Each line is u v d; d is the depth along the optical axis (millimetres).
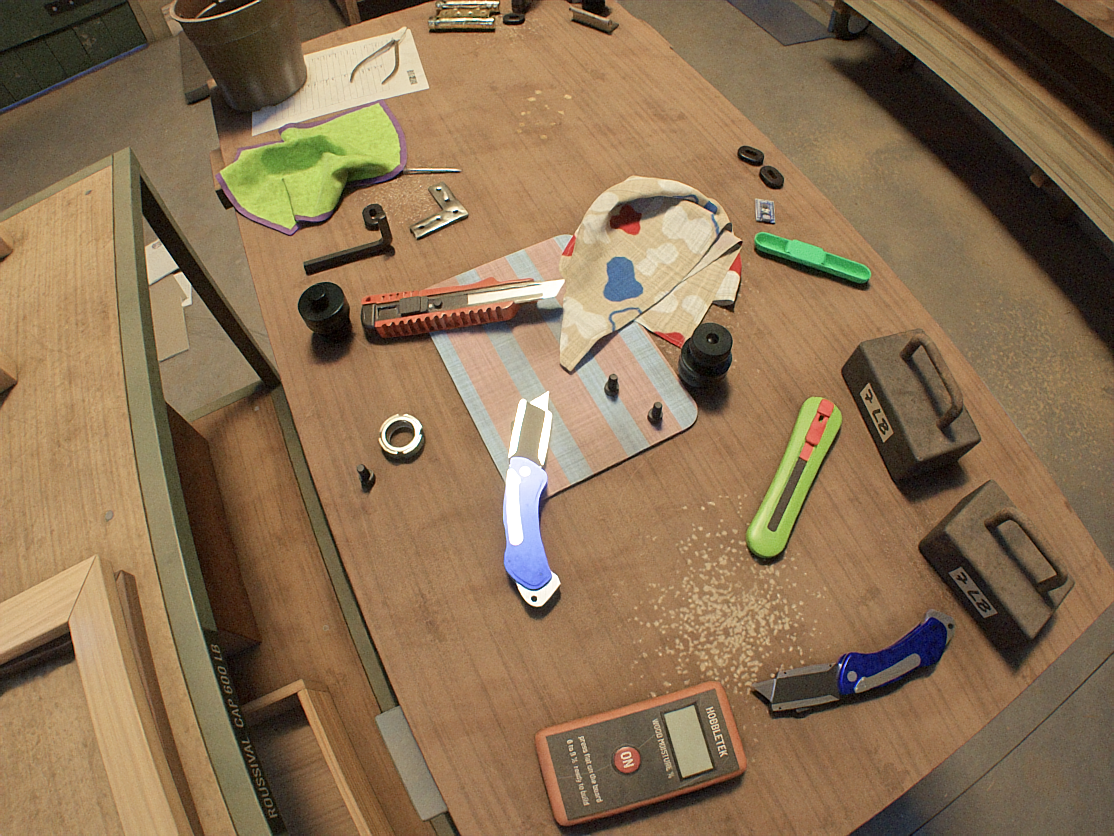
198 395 1407
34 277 580
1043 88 1306
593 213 610
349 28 852
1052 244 1642
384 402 560
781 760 422
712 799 411
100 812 352
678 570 491
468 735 435
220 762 377
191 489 936
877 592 479
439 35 831
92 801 355
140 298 565
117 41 2103
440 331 589
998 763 1015
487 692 449
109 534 451
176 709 391
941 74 1426
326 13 2090
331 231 655
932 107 1926
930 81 1990
